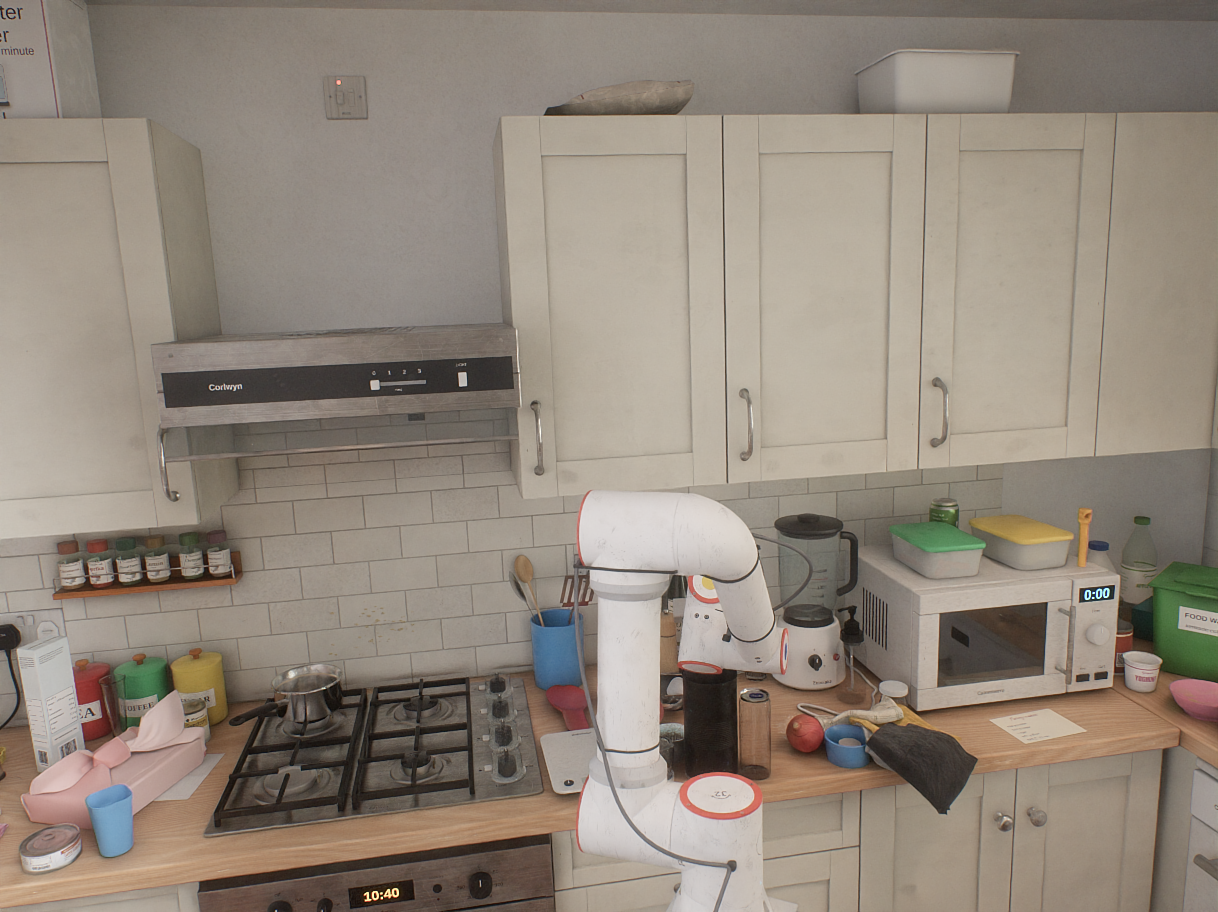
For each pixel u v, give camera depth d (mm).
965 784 1613
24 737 1906
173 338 1574
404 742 1808
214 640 2002
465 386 1539
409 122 1886
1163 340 1921
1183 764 1805
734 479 1804
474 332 1526
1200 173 1867
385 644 2071
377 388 1501
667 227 1699
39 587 1916
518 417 1705
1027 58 2098
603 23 1919
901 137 1739
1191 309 1920
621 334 1720
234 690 2029
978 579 1866
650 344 1733
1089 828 1815
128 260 1539
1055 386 1902
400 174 1902
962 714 1846
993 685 1857
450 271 1955
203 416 1473
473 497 2046
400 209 1914
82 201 1518
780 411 1804
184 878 1453
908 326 1811
